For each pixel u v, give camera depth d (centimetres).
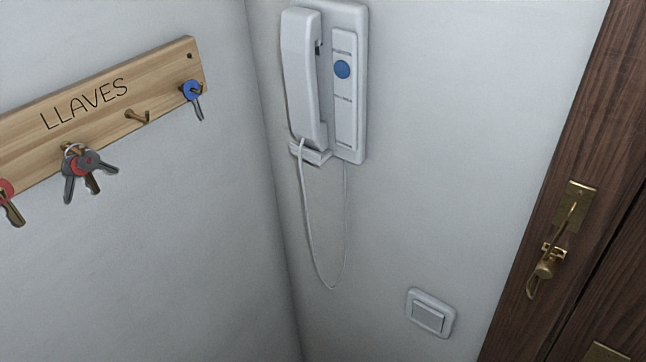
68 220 49.7
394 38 47.6
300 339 114.6
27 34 39.7
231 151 67.3
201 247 70.0
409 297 71.2
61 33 41.9
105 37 45.5
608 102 36.8
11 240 45.4
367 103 55.1
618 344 52.4
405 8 44.8
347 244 75.8
